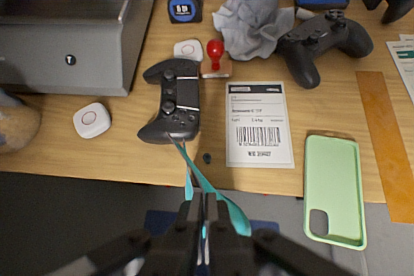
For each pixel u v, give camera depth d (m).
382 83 0.335
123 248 0.068
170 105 0.278
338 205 0.264
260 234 0.075
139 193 1.167
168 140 0.282
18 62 0.327
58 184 1.219
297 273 0.058
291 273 0.060
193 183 0.293
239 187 0.286
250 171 0.294
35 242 1.102
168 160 0.308
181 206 0.110
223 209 0.106
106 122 0.325
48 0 0.312
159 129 0.280
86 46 0.311
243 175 0.292
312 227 1.043
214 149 0.310
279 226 1.055
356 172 0.276
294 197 1.104
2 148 0.311
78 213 1.146
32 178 1.244
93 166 0.312
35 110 0.347
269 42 0.362
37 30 0.316
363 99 0.326
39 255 1.076
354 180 0.274
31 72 0.328
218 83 0.357
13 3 0.315
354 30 0.324
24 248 1.094
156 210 1.124
